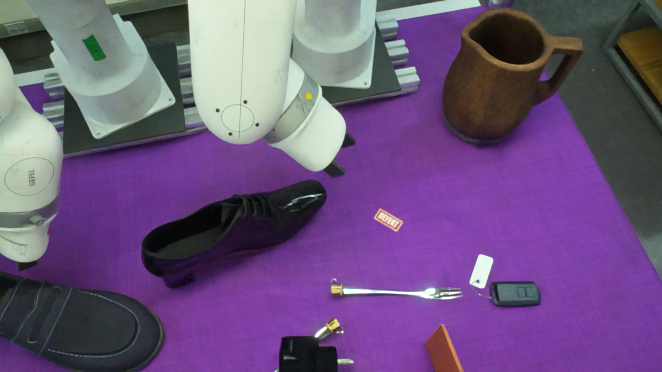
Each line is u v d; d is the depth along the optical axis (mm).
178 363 629
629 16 1650
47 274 684
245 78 383
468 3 923
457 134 771
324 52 721
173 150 776
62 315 595
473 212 723
